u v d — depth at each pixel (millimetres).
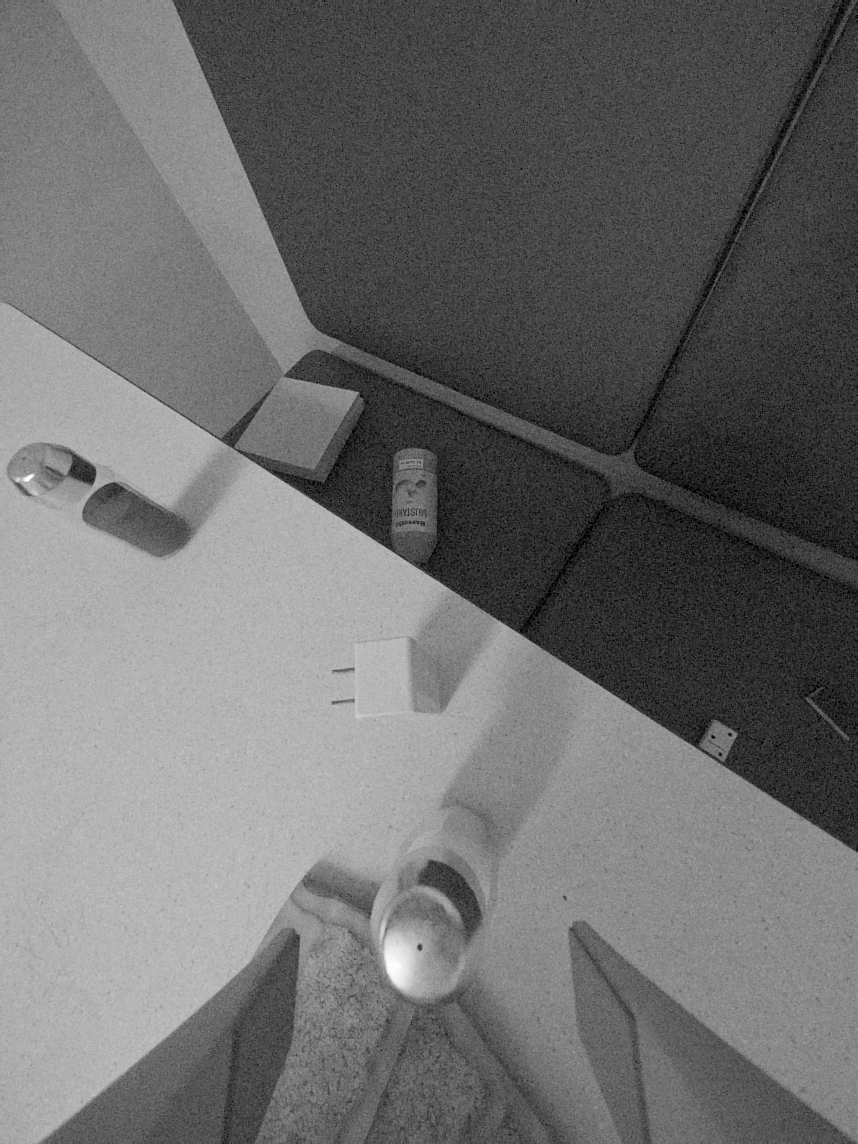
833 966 143
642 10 242
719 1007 144
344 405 632
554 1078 144
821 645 432
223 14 394
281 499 263
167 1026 168
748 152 261
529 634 494
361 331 645
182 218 821
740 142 259
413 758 191
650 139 281
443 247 442
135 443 306
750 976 145
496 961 158
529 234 377
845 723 396
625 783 173
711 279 339
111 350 837
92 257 746
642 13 243
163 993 172
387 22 321
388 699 139
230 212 726
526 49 284
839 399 329
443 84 329
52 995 179
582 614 485
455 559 540
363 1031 141
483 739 189
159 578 255
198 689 222
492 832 174
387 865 176
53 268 714
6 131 607
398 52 331
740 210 285
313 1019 148
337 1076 136
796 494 413
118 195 732
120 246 768
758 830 160
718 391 382
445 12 295
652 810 168
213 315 957
